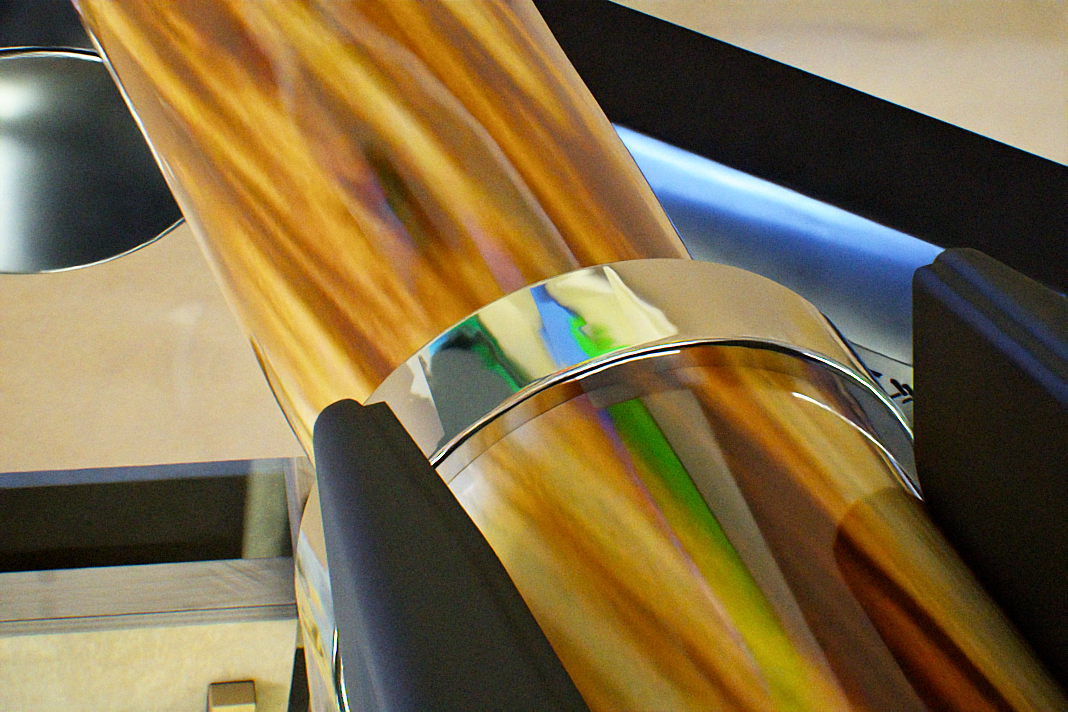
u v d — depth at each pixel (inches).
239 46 6.49
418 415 5.10
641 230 5.80
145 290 15.82
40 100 11.88
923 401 4.98
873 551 4.69
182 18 6.74
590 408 5.00
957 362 4.81
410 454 4.38
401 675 3.82
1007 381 4.65
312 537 5.28
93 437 17.07
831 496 4.81
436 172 5.85
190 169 6.55
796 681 4.37
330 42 6.31
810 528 4.70
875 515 4.81
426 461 4.36
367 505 4.21
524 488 4.91
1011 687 4.46
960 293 4.76
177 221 12.61
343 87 6.16
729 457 4.86
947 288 4.79
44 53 11.47
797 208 10.69
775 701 4.35
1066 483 4.53
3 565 83.14
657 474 4.83
